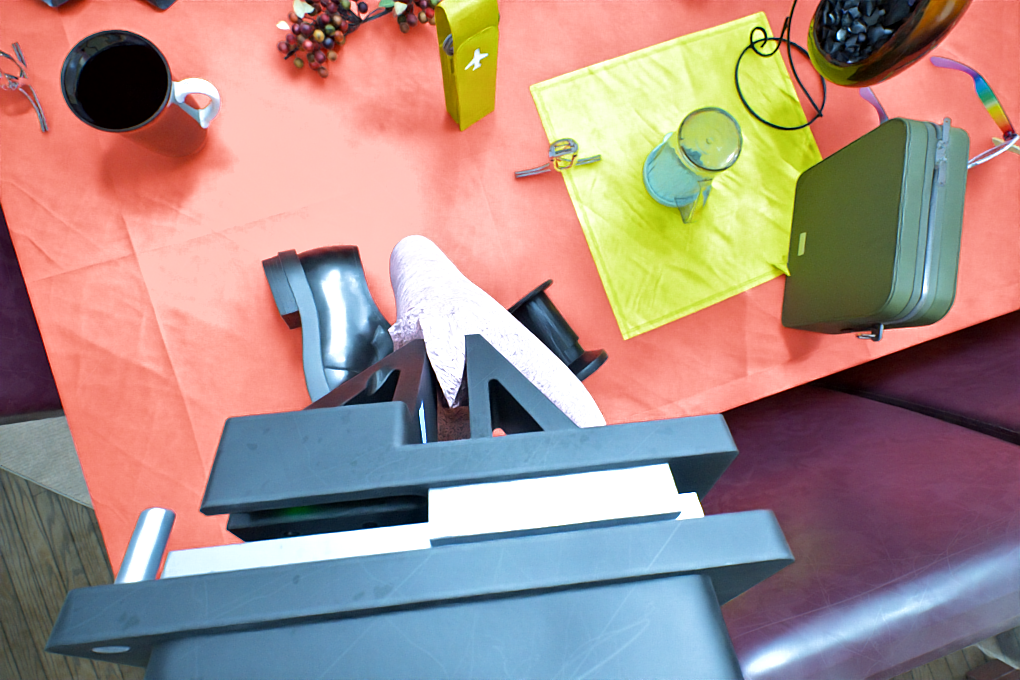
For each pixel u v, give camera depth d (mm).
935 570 393
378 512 84
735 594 89
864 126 630
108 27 568
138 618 65
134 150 565
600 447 80
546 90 602
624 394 593
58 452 1253
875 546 423
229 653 65
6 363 577
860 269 483
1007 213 639
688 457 80
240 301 566
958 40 645
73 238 555
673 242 605
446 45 439
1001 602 380
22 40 560
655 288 601
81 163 560
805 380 609
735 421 706
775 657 372
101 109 484
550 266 593
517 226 593
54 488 1249
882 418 600
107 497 545
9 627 1233
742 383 603
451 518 75
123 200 561
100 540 1257
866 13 498
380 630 67
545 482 79
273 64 580
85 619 65
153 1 560
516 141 597
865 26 502
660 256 603
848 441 570
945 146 449
